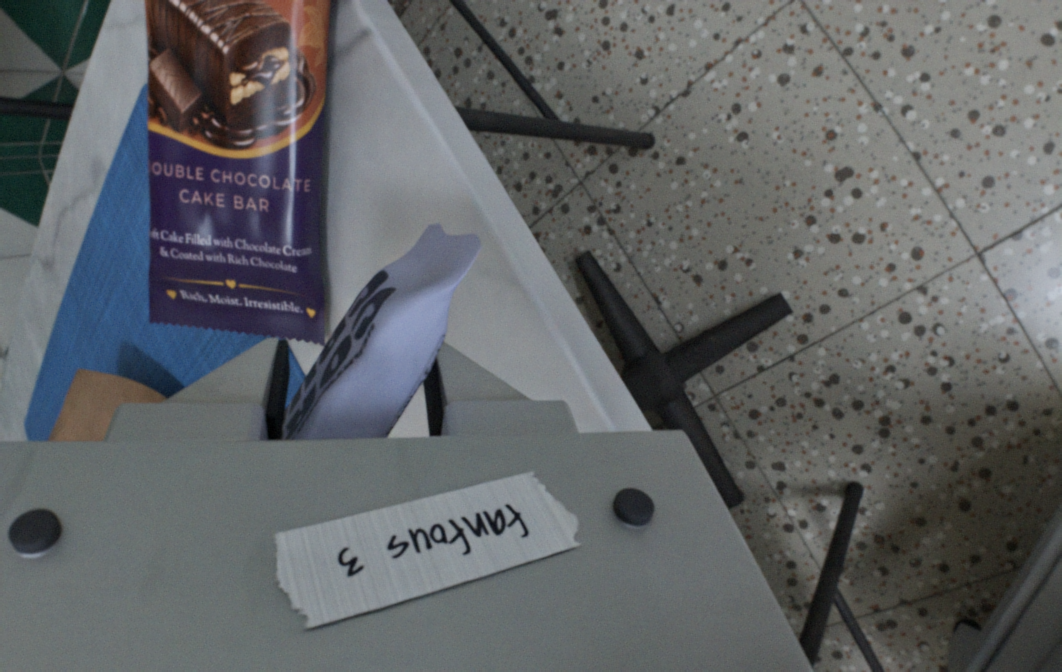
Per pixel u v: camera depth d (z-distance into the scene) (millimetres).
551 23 960
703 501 96
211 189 226
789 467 917
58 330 446
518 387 216
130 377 386
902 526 844
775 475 931
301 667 65
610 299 977
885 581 873
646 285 976
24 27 706
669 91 887
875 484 854
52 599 65
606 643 74
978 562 796
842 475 877
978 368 751
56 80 810
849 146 777
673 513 93
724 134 860
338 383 120
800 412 890
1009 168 685
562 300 214
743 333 877
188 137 220
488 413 115
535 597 78
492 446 97
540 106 754
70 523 73
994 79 671
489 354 220
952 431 784
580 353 205
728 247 893
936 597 837
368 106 224
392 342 118
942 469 800
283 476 85
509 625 74
